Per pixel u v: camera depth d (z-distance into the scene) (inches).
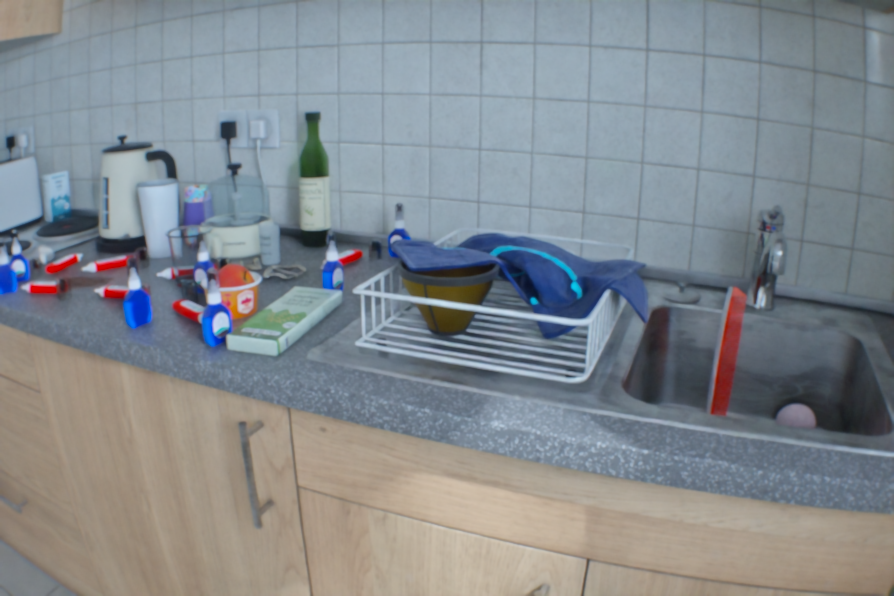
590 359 32.59
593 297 34.73
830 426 39.48
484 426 28.78
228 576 41.86
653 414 28.86
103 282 46.10
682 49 42.58
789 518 26.35
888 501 22.79
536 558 31.87
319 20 51.71
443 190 52.43
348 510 35.42
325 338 37.00
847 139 39.88
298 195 57.45
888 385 30.80
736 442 26.69
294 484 36.36
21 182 62.96
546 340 37.50
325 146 55.05
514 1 45.78
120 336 36.63
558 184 48.95
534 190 49.77
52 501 49.48
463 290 33.90
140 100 61.12
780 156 42.25
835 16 37.34
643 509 28.90
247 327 36.16
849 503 23.54
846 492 23.48
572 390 31.81
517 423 28.57
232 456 37.61
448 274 38.17
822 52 38.68
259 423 35.54
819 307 42.18
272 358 34.39
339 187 55.73
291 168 56.90
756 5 39.50
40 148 69.34
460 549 33.42
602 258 49.42
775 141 42.08
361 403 30.83
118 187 52.22
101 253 53.66
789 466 24.69
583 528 30.35
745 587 28.12
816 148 41.03
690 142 44.44
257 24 53.85
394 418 30.40
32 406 45.81
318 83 53.51
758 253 41.17
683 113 44.00
